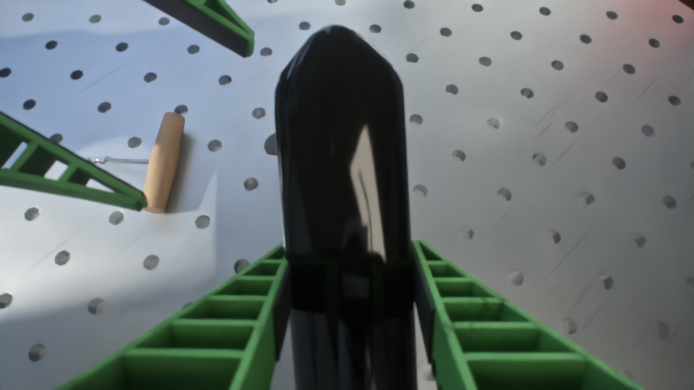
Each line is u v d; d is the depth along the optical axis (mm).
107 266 351
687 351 331
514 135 406
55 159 146
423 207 376
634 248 364
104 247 358
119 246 358
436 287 125
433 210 375
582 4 475
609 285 357
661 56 448
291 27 455
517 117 414
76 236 361
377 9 467
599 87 430
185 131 403
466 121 412
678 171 394
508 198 389
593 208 378
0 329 330
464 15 465
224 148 396
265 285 131
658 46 457
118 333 331
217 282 348
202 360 94
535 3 474
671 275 355
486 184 386
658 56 448
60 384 316
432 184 385
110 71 429
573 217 374
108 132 401
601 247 364
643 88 431
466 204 378
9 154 144
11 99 415
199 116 409
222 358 94
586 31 459
